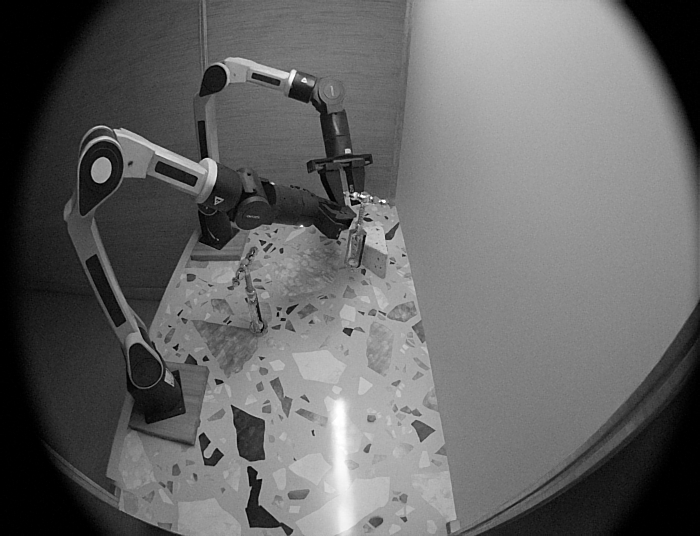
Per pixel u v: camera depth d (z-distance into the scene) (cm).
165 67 108.4
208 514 37.6
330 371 60.0
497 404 33.3
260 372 58.5
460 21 40.3
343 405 55.0
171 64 108.2
